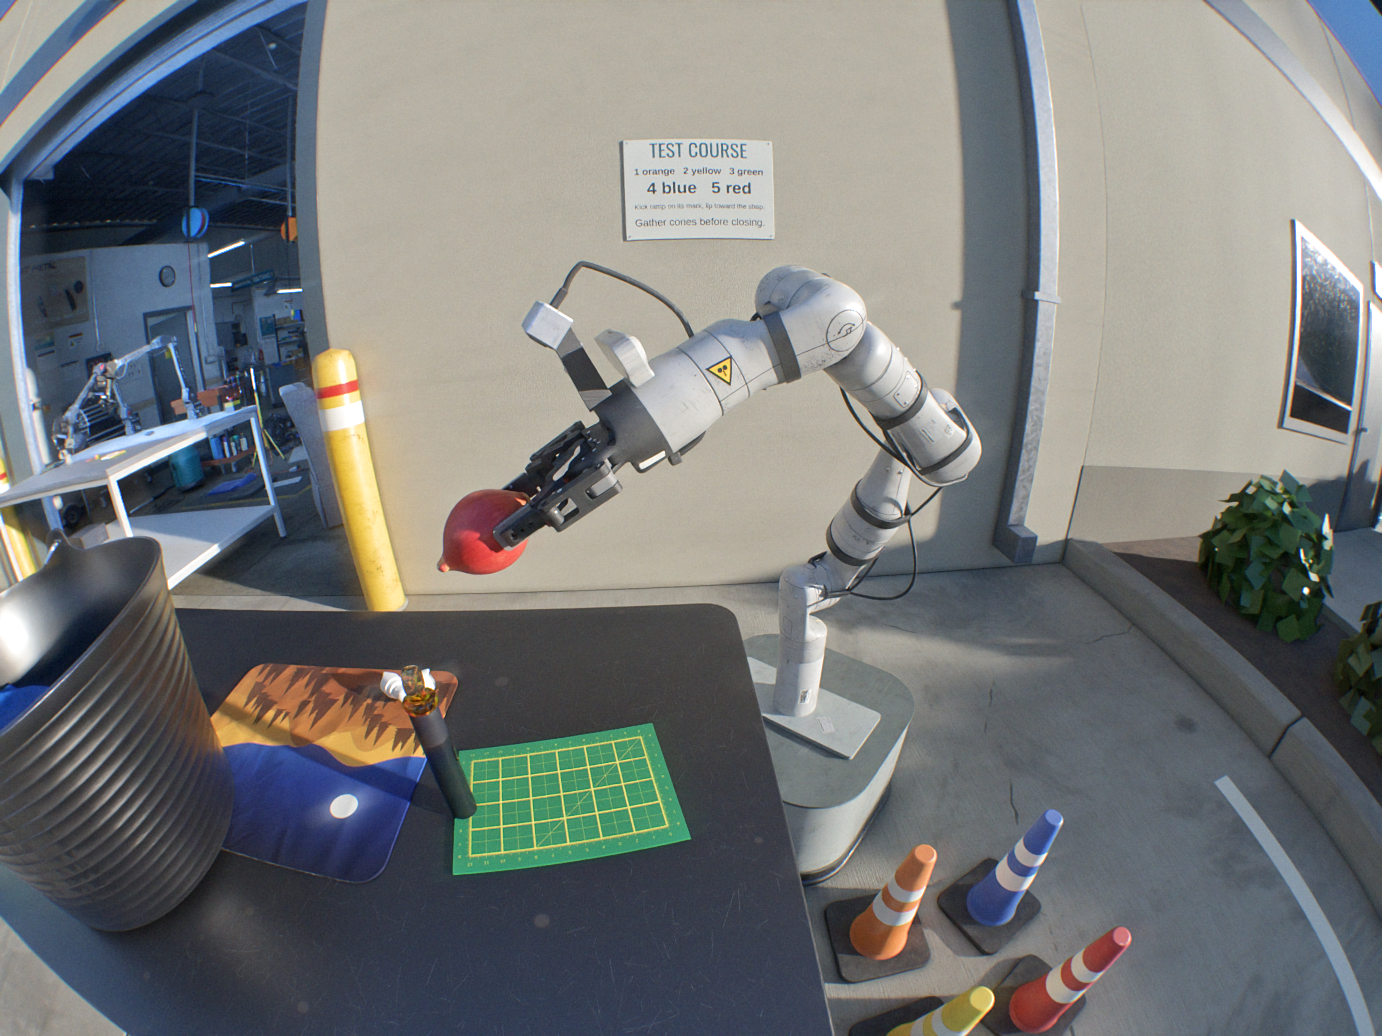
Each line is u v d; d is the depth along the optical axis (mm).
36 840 132
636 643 603
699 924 301
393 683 496
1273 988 313
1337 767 616
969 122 1430
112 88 1094
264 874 298
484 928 293
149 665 251
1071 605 1881
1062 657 1591
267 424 5004
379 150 1432
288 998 210
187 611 654
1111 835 922
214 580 2301
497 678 547
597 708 506
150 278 4299
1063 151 1438
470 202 1553
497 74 1353
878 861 1020
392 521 2035
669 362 410
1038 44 1168
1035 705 1402
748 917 304
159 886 222
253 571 2396
